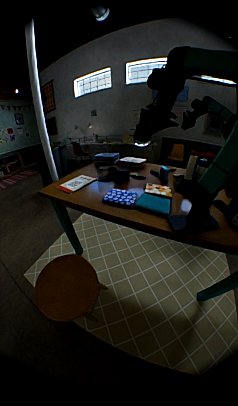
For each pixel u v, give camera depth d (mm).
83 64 2264
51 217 1499
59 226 1351
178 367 271
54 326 499
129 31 1363
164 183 608
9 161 3559
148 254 997
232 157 175
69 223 784
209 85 1523
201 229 314
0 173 3165
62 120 3756
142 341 434
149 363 322
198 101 509
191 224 319
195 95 1802
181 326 470
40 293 362
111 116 3005
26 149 4101
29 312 545
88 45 1847
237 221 284
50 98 3328
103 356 371
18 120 3334
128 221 378
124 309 618
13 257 928
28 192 2217
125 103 2626
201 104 487
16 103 2977
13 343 341
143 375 269
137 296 691
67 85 2846
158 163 2673
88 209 445
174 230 316
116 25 1255
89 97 2880
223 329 370
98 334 481
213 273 731
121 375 278
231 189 481
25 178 3082
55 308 321
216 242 264
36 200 1909
